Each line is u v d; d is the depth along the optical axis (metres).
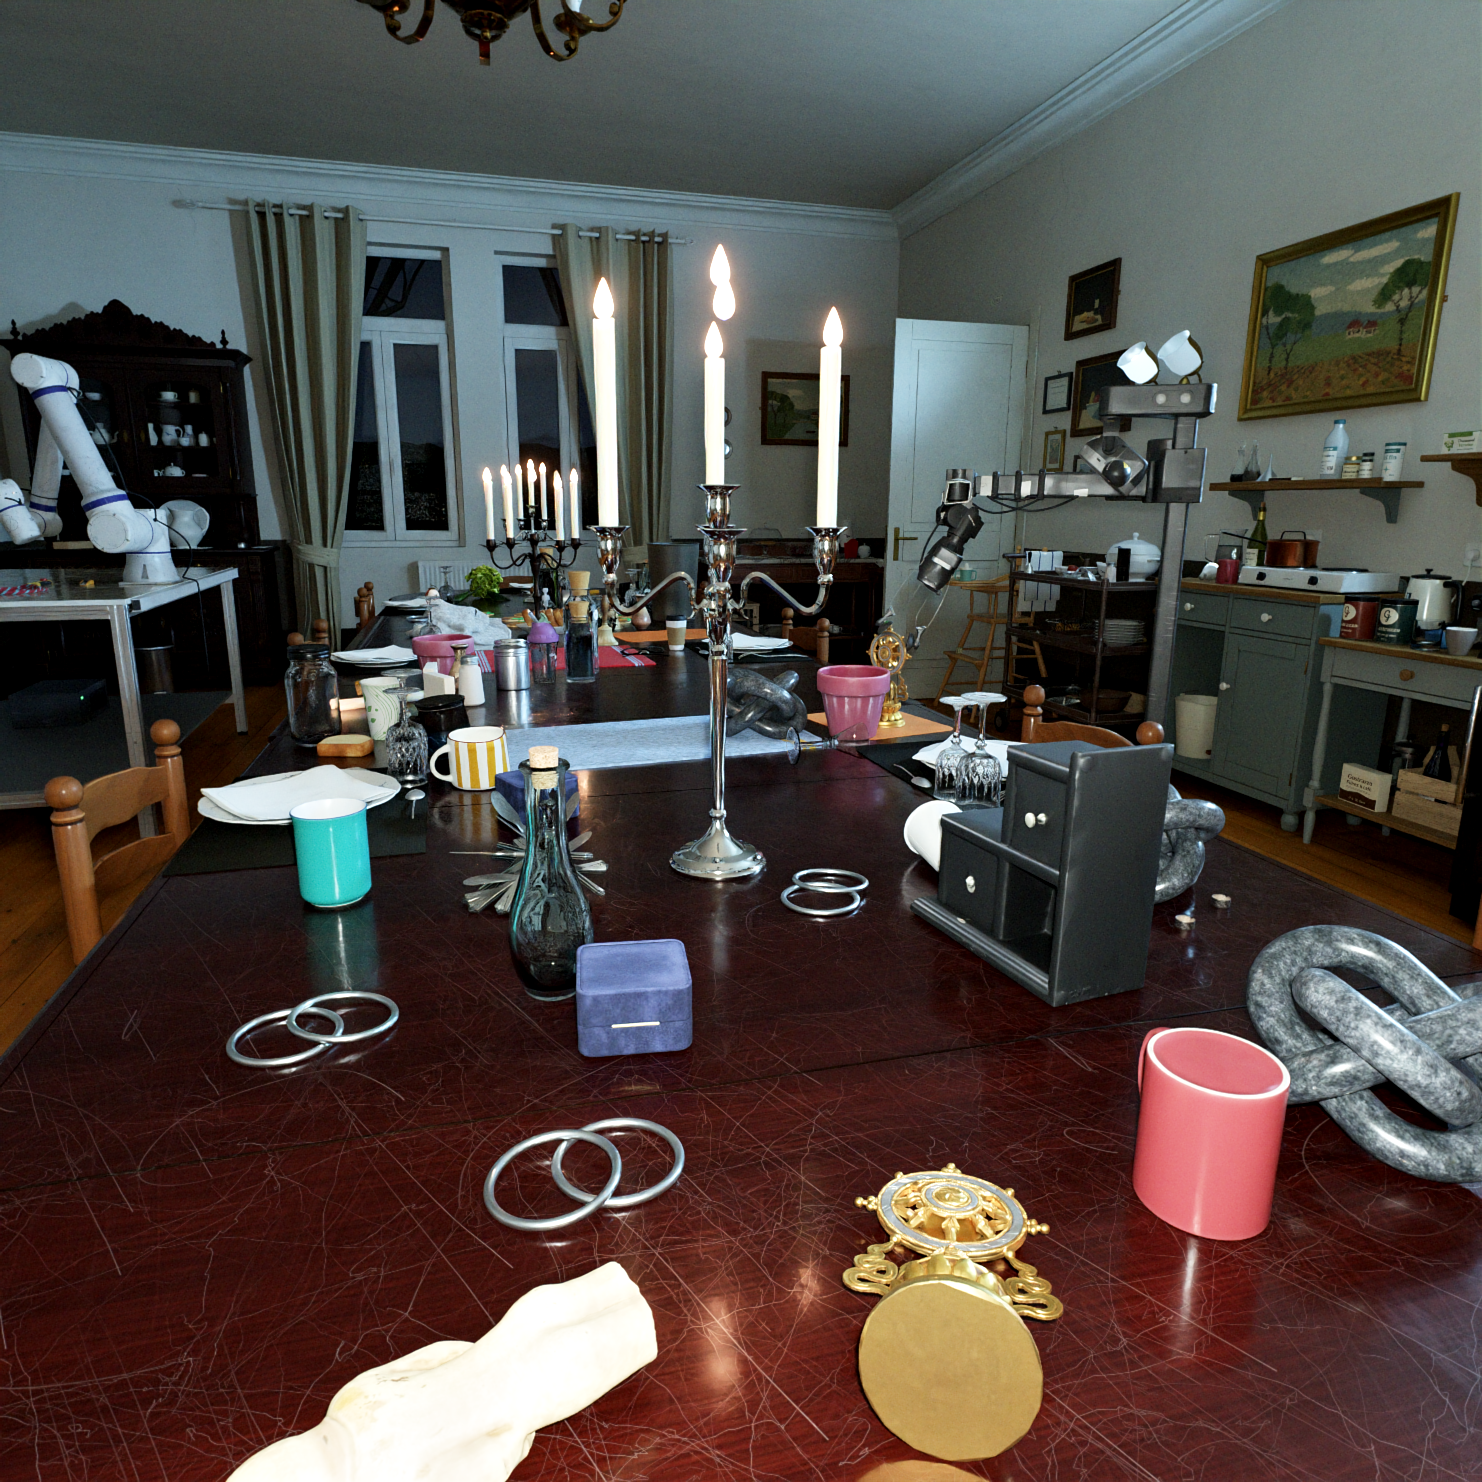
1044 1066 0.777
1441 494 3.471
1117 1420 0.475
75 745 3.981
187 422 6.584
